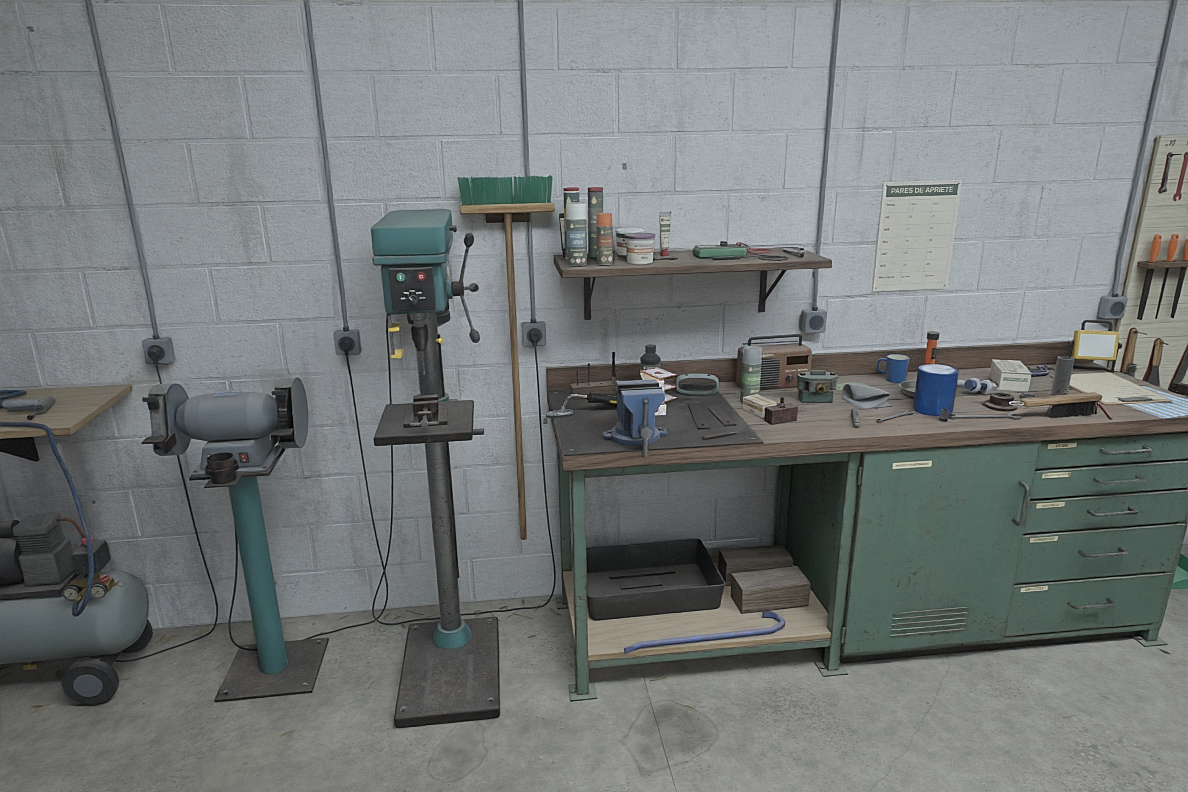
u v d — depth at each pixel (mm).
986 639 2759
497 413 2940
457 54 2529
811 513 2911
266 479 2914
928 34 2691
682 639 2642
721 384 2949
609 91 2622
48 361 2680
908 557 2606
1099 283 3074
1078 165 2908
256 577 2636
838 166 2798
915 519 2561
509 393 2920
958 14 2681
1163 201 2958
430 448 2608
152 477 2855
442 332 2814
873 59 2695
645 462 2361
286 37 2454
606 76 2605
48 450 2777
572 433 2478
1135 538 2713
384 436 2226
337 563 3057
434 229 2124
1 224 2529
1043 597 2748
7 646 2556
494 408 2932
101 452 2803
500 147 2636
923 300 3009
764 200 2805
